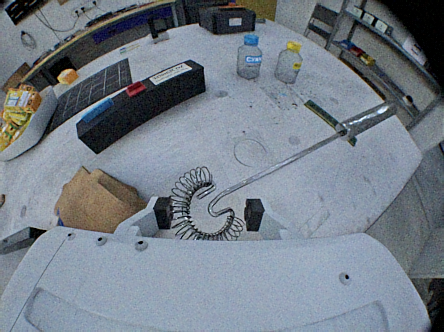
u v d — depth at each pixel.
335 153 0.214
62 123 0.339
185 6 0.945
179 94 0.265
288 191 0.207
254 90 0.278
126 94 0.235
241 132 0.247
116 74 0.372
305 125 0.238
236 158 0.231
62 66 1.175
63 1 0.601
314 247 0.057
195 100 0.284
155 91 0.234
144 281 0.051
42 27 0.725
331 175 0.204
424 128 0.469
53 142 0.319
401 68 0.434
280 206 0.202
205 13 0.358
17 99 0.230
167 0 0.828
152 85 0.233
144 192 0.234
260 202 0.102
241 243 0.065
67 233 0.070
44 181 0.280
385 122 0.220
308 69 0.297
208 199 0.218
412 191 0.739
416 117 0.432
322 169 0.209
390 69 0.558
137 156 0.257
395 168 0.184
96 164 0.266
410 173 0.171
